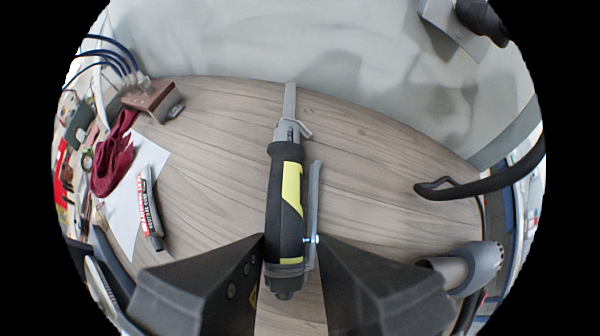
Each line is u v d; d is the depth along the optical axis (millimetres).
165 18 95
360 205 130
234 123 165
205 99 186
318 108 182
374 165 150
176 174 132
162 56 177
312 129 166
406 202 132
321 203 130
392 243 113
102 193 85
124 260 67
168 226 106
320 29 118
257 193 131
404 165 152
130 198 108
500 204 428
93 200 80
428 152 165
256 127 164
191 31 132
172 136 154
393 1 60
